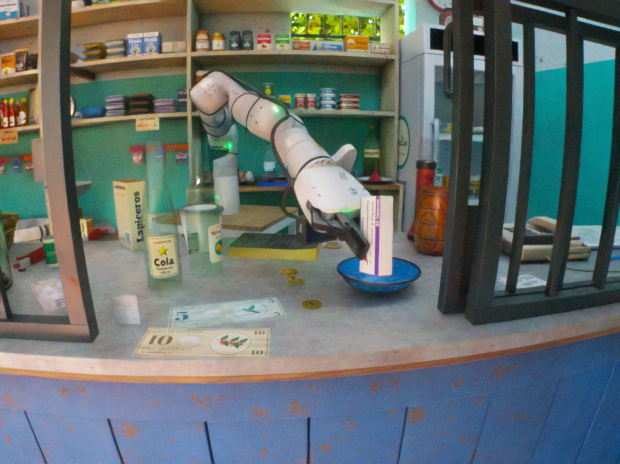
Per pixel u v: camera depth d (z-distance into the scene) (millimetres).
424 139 1757
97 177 2208
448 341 429
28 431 439
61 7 320
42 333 404
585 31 413
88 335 411
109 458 460
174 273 576
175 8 1889
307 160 600
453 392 473
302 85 2214
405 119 1968
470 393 477
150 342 425
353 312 512
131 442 456
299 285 608
